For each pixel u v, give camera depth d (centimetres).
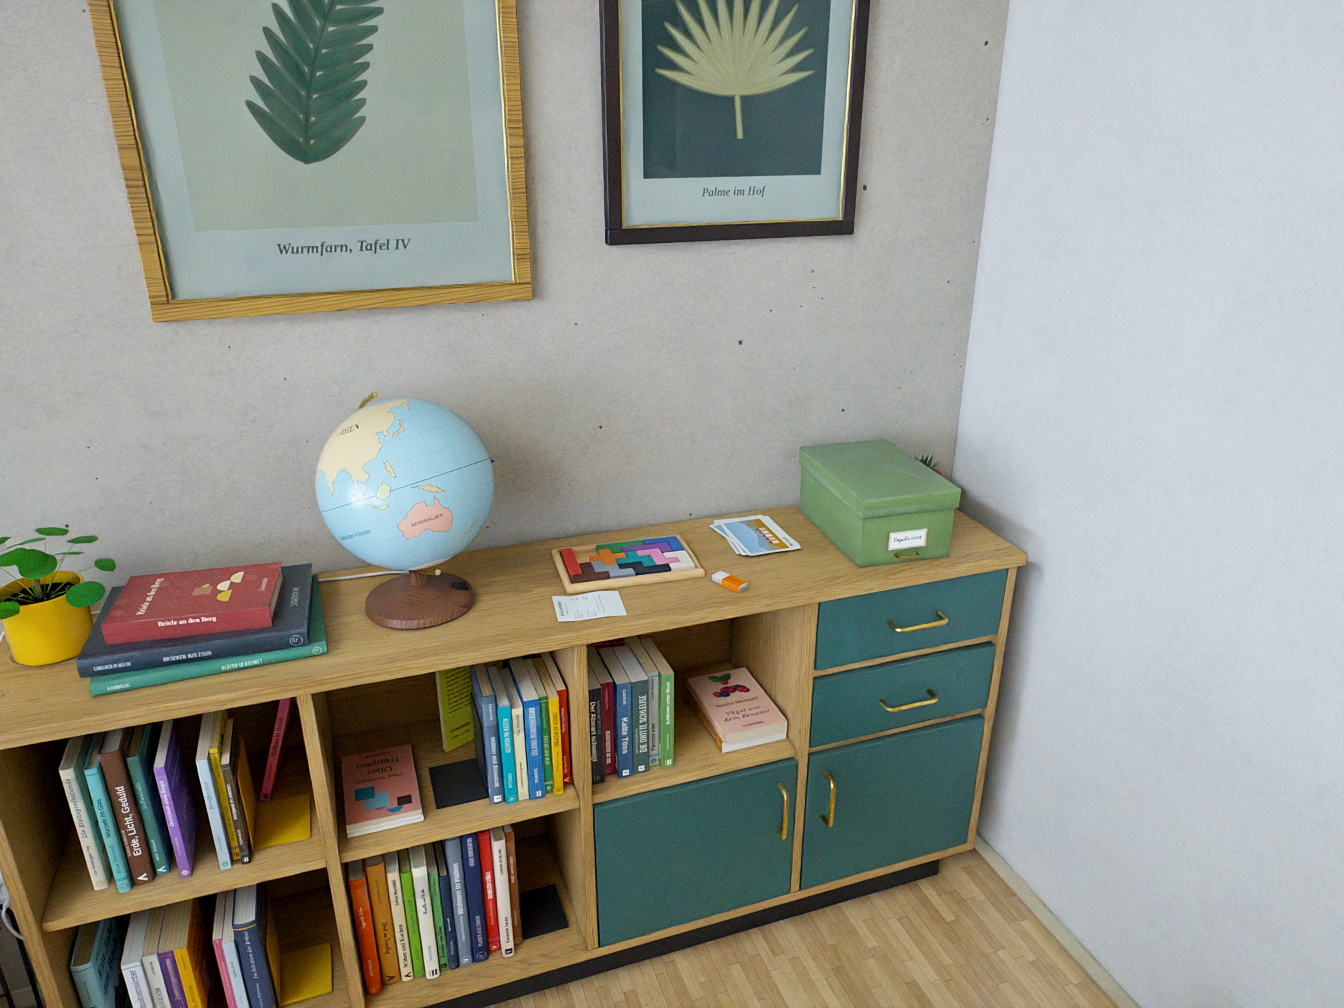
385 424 136.3
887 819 187.1
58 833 148.4
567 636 145.8
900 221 179.1
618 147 154.4
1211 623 146.9
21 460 143.5
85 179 133.5
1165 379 149.1
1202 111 136.9
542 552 171.9
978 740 187.8
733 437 183.7
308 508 160.8
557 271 160.6
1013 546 175.2
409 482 134.0
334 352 153.2
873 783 182.1
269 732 170.9
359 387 156.5
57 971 140.2
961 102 174.6
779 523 184.2
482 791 162.0
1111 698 169.1
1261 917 145.3
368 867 156.2
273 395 152.4
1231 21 130.9
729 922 189.8
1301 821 136.8
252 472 155.6
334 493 135.6
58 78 128.4
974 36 170.8
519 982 176.5
